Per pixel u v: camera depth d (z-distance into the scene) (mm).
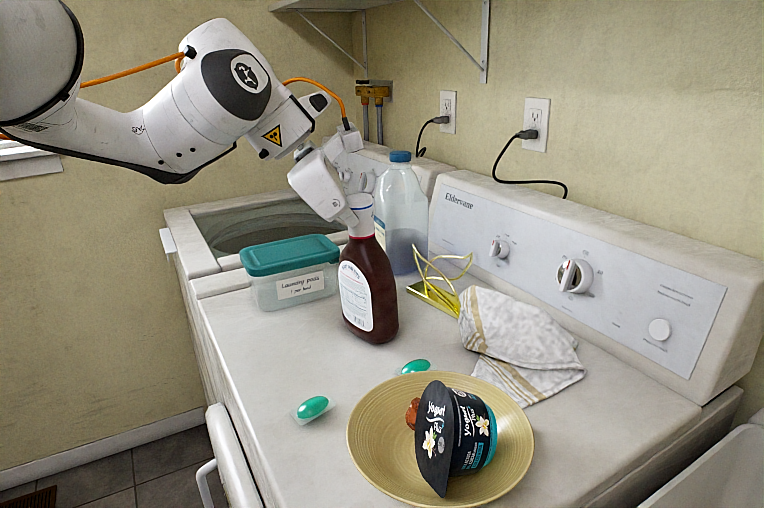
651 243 669
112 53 1319
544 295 818
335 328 803
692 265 612
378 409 572
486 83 1114
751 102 639
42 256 1396
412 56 1358
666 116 755
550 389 630
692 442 613
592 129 887
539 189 1041
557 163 980
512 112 1061
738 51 638
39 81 314
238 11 1448
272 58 1546
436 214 1091
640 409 592
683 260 623
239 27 1465
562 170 972
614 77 822
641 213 834
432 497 456
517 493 485
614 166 862
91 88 1321
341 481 508
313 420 598
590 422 576
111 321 1563
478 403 488
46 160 1312
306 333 791
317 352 739
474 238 978
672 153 760
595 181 907
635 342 672
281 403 630
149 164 526
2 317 1391
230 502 723
